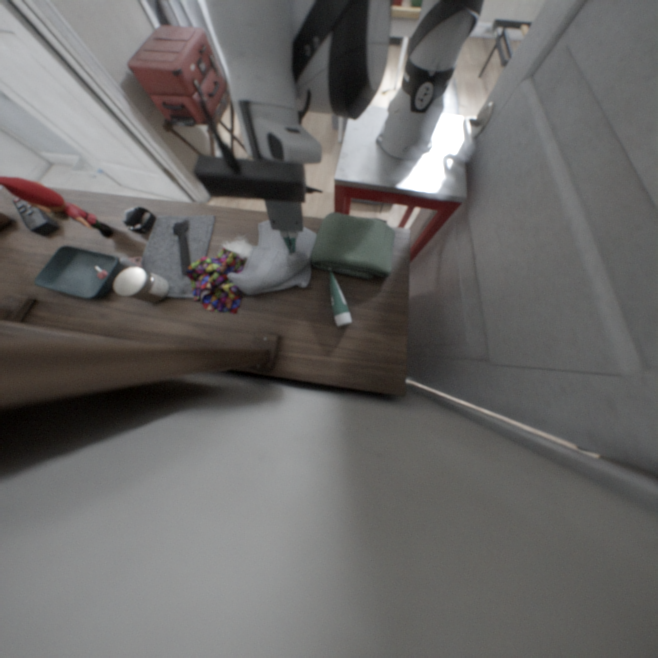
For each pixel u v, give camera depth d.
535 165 0.288
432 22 0.263
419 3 1.003
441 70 0.306
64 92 0.886
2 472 0.080
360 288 0.381
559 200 0.250
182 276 0.383
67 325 0.356
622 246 0.194
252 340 0.349
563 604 0.063
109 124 0.990
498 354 0.324
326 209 1.519
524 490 0.126
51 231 0.416
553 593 0.066
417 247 0.613
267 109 0.176
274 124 0.184
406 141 0.408
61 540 0.060
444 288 0.517
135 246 0.409
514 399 0.288
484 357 0.364
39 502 0.071
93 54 0.795
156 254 0.398
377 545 0.074
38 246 0.408
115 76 0.875
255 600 0.053
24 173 1.523
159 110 1.084
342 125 1.618
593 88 0.225
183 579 0.055
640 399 0.169
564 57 0.262
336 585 0.060
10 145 1.442
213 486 0.091
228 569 0.059
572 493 0.130
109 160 1.291
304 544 0.071
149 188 1.480
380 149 0.450
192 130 1.313
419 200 0.439
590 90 0.229
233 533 0.071
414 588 0.062
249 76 0.160
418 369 0.626
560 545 0.086
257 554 0.065
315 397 0.291
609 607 0.064
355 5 0.139
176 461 0.105
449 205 0.435
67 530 0.063
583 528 0.099
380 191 0.435
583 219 0.227
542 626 0.056
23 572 0.051
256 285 0.349
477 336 0.386
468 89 2.025
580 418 0.209
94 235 0.417
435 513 0.095
